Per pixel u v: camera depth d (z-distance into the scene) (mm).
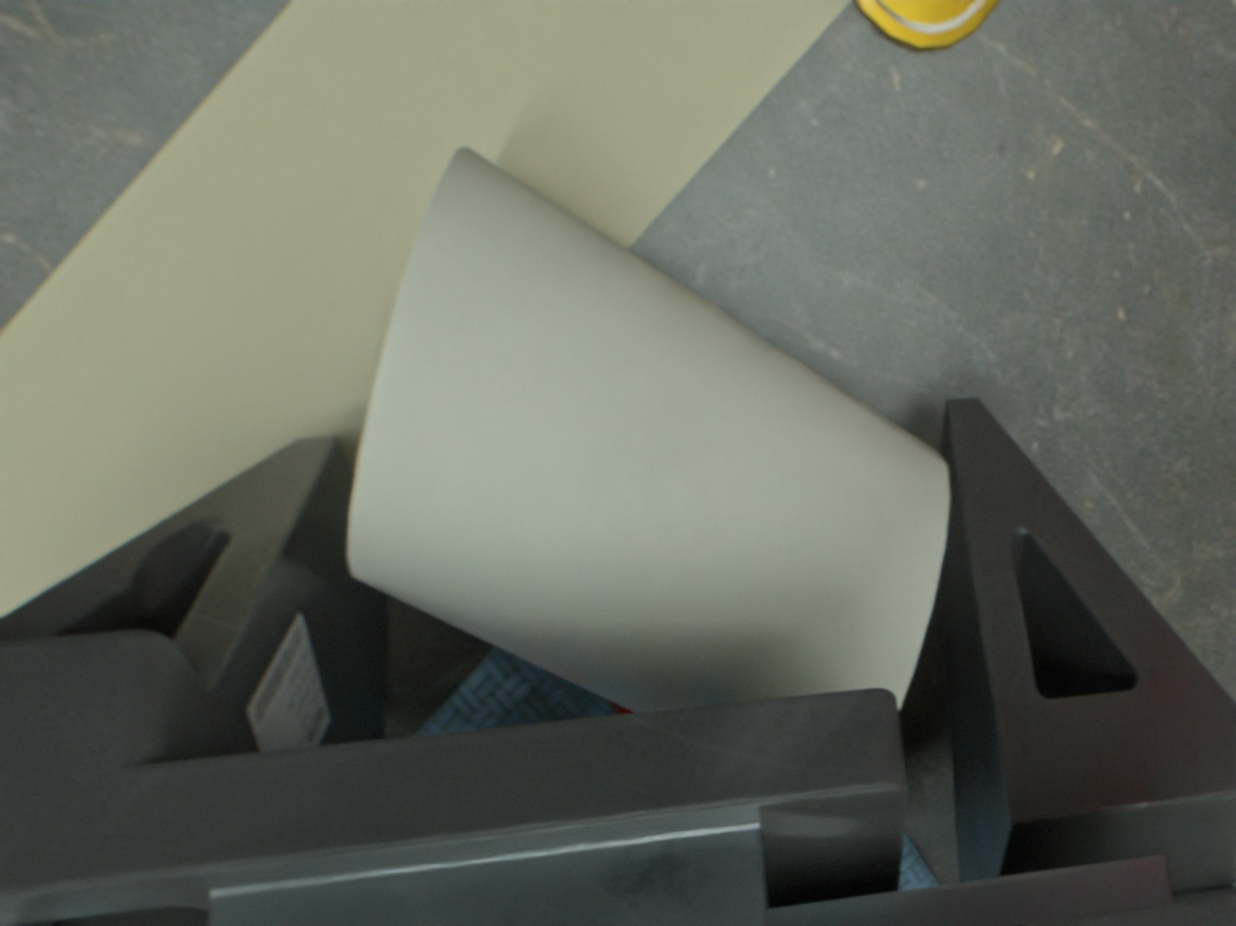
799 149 140
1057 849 123
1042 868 126
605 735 86
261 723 98
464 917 82
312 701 110
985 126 145
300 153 127
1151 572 170
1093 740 120
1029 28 143
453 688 148
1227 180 156
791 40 136
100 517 132
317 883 82
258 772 81
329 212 129
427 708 148
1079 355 157
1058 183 150
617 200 136
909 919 93
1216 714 123
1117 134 150
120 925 87
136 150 123
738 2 134
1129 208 153
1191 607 174
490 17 128
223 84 123
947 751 170
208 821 80
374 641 129
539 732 85
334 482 121
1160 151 152
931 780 170
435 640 146
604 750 85
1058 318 155
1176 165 153
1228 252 159
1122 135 150
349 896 82
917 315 150
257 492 113
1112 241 154
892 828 93
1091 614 126
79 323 126
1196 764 121
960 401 135
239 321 130
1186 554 171
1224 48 151
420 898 82
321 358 133
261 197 127
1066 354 157
